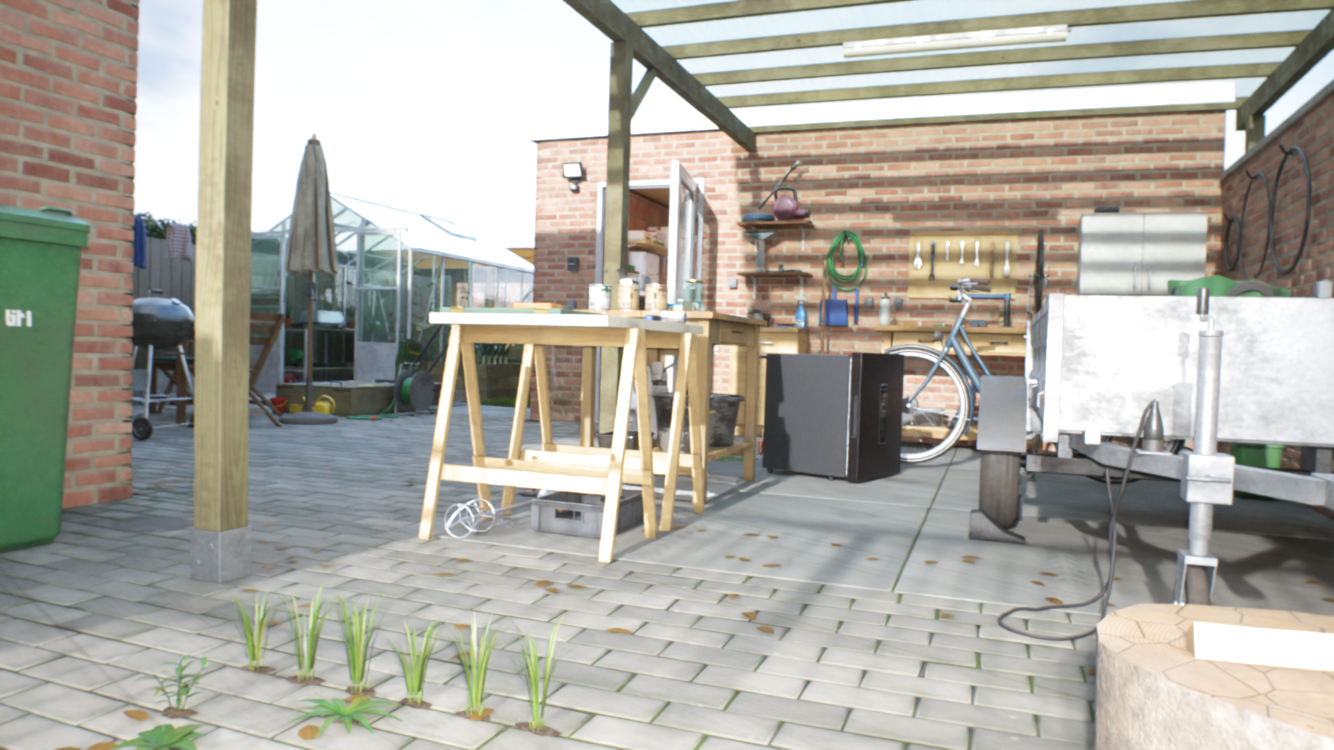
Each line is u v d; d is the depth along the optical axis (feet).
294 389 26.106
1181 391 7.794
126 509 10.988
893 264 23.068
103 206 11.260
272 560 8.736
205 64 7.766
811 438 15.623
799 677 6.049
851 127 23.260
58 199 10.694
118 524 10.067
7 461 8.499
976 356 16.850
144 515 10.662
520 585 8.196
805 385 15.686
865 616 7.495
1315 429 7.433
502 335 10.216
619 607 7.604
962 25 16.164
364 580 8.158
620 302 13.019
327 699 5.393
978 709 5.534
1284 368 7.506
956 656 6.524
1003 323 20.677
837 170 23.521
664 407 13.082
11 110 10.093
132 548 9.021
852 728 5.217
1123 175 21.100
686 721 5.260
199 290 7.846
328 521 10.725
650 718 5.296
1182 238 19.823
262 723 5.016
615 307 15.947
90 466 11.247
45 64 10.435
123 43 11.383
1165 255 19.955
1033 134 21.788
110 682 5.512
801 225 23.304
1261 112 18.614
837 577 8.776
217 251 7.759
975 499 13.907
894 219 23.042
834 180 23.564
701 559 9.380
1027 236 21.920
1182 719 2.240
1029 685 6.009
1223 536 11.335
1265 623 2.810
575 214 26.251
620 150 15.839
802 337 23.103
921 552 10.012
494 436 21.343
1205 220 19.649
